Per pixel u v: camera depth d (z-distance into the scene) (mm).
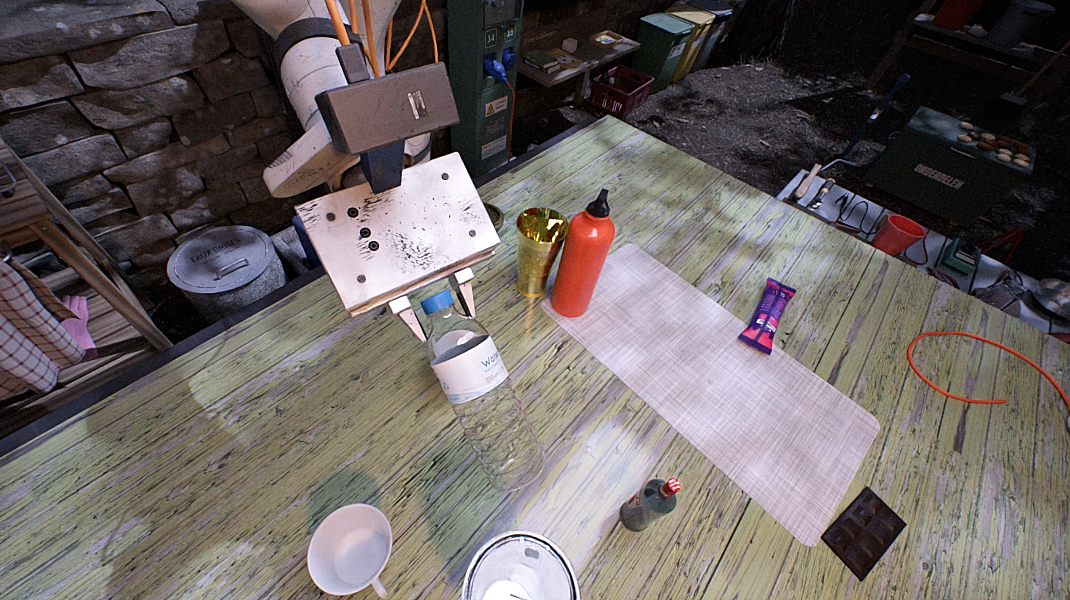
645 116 3148
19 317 965
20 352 982
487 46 1921
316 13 361
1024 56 2995
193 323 1715
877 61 4072
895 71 4003
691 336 808
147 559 518
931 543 618
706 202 1080
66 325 1304
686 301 863
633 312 831
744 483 645
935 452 709
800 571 579
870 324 874
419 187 351
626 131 1261
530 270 766
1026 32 2975
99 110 1382
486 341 353
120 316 1357
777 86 3709
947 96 3816
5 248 914
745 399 735
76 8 1299
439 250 350
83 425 606
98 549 520
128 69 1369
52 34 1213
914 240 1301
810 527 614
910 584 583
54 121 1325
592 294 778
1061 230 2742
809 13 4378
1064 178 3164
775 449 683
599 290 858
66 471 569
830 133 3247
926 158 2556
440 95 236
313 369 693
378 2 514
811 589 567
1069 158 3379
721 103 3400
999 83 3741
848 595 567
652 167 1155
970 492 672
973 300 949
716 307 860
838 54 4183
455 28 1918
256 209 1984
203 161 1682
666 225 1008
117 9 1319
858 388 773
